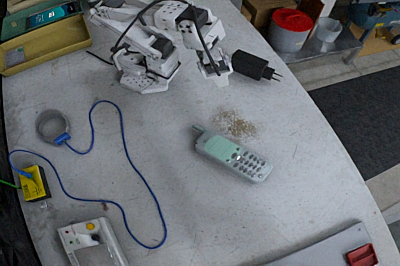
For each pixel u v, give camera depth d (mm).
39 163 511
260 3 1374
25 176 458
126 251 447
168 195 491
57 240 449
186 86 584
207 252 449
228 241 457
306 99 574
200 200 488
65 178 500
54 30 656
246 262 440
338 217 471
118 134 539
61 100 571
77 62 614
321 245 439
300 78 1605
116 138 535
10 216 422
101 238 426
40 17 672
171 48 478
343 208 478
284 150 527
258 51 627
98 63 611
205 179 504
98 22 418
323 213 475
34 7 681
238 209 481
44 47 633
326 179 503
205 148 503
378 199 1300
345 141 1435
